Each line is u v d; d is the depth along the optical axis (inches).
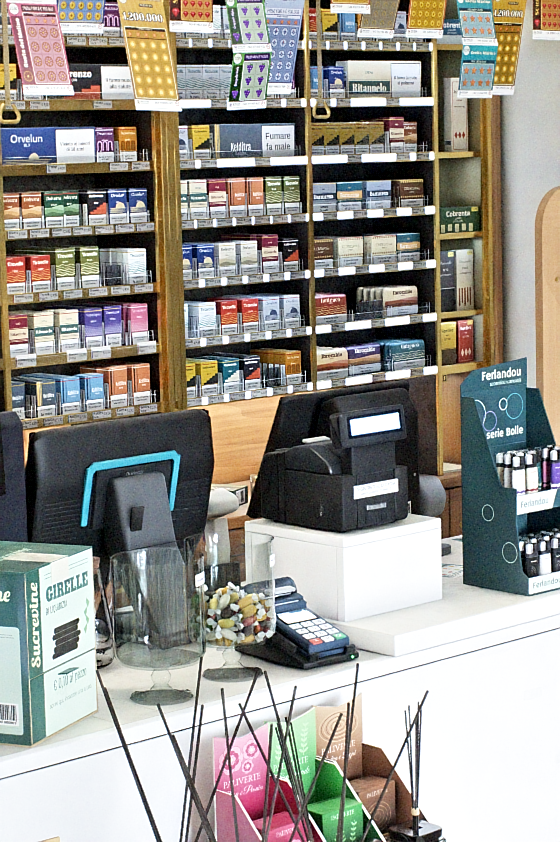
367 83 220.13
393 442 134.48
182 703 118.82
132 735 114.29
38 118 201.98
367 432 132.46
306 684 123.02
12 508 128.73
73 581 114.46
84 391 198.00
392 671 127.94
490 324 233.08
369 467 133.10
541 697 137.83
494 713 134.73
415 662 129.28
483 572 140.39
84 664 115.88
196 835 118.05
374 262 222.80
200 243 208.52
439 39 227.21
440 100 235.59
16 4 132.00
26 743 110.81
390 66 222.27
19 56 131.38
